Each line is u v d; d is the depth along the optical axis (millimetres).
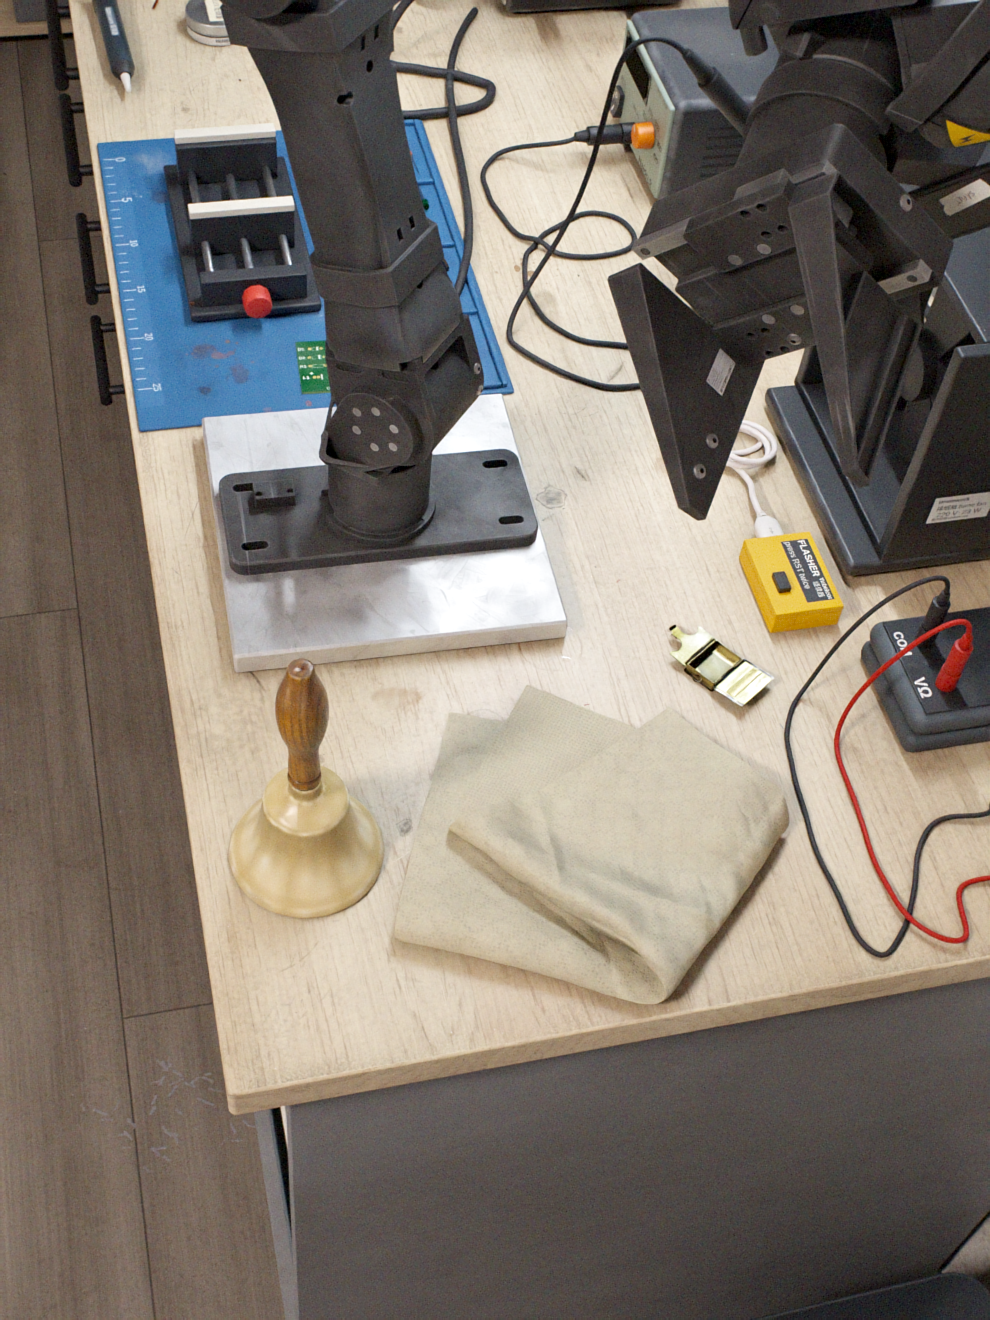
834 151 590
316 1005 846
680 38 1243
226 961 857
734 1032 924
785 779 952
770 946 886
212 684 963
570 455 1098
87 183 2441
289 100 797
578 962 857
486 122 1317
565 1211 1101
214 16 1345
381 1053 832
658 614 1020
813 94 636
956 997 957
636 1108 982
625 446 1107
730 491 1089
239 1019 838
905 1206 1272
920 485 986
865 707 988
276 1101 830
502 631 984
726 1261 1281
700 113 1200
